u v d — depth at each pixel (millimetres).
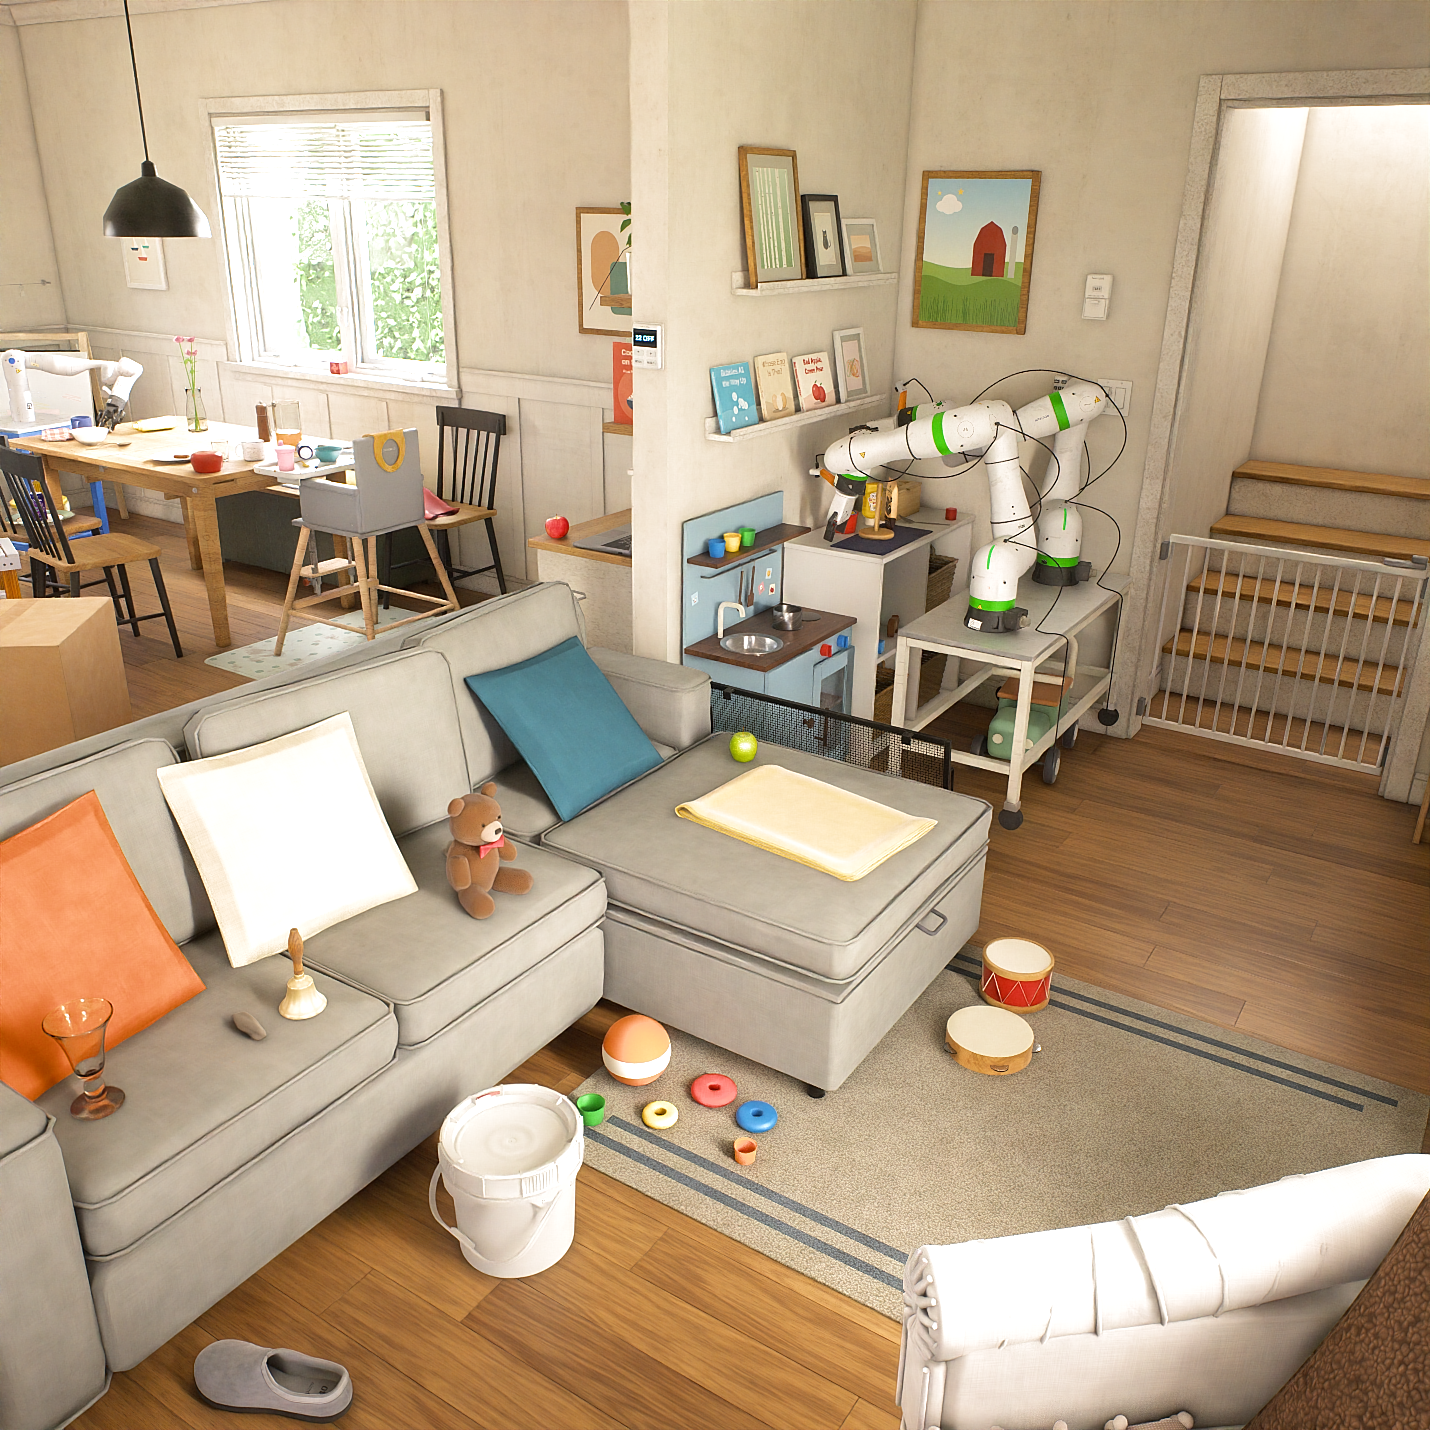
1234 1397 1442
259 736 2585
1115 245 4132
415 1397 2045
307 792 2534
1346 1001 3108
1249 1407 1450
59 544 5139
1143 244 4085
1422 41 3529
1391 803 4151
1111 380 4265
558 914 2667
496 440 5735
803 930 2570
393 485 5003
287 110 5929
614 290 5230
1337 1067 2859
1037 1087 2778
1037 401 4070
